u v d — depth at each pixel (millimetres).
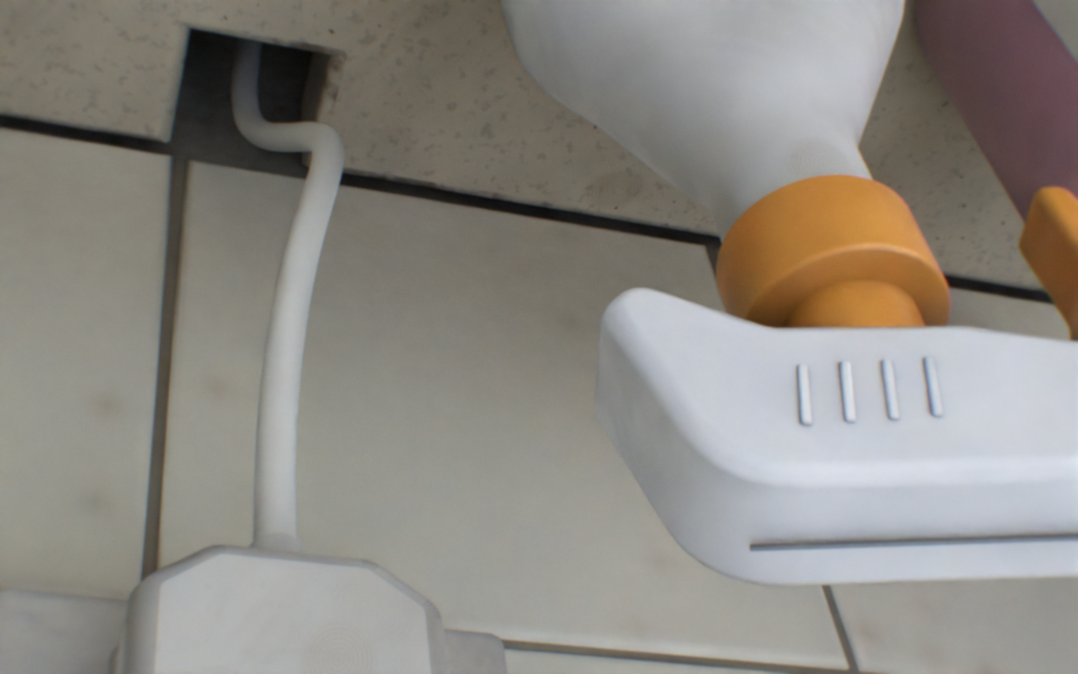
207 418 346
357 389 368
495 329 400
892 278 233
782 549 207
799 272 231
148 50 397
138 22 392
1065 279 251
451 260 417
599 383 233
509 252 427
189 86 456
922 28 407
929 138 446
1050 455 204
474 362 388
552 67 303
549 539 348
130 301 368
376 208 425
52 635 244
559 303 416
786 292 233
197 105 450
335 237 410
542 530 349
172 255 388
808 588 361
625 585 345
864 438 206
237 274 387
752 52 269
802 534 208
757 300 234
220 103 454
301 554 236
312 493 338
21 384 338
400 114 419
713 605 348
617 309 225
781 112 261
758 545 206
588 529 354
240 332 371
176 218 400
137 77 402
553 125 427
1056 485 205
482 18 402
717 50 271
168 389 353
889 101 435
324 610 228
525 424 376
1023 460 204
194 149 433
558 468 367
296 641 222
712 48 272
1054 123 337
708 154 267
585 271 431
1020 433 207
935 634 362
